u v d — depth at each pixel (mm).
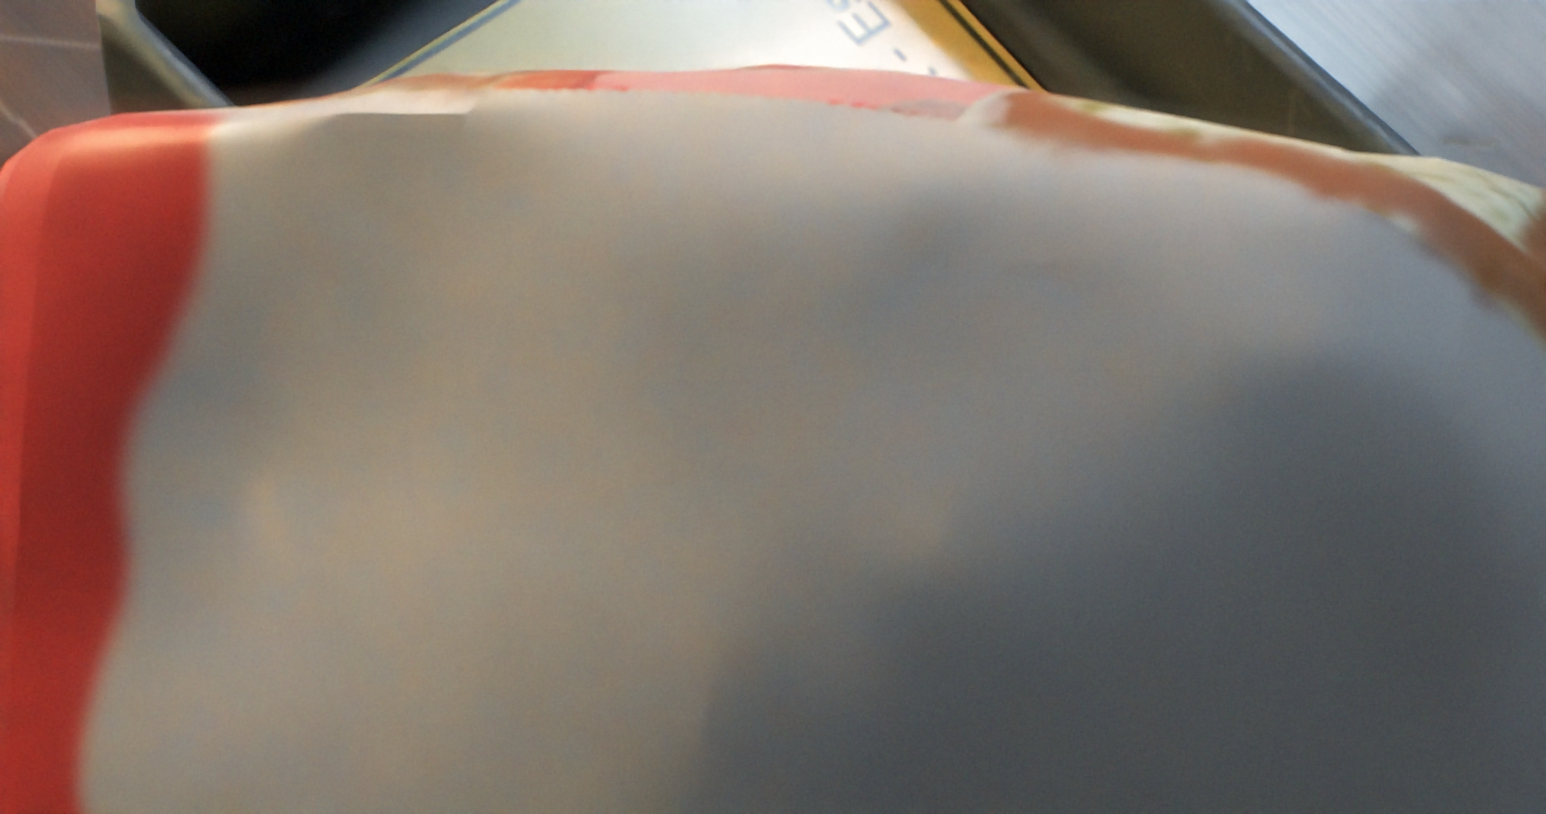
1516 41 465
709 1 451
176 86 413
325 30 448
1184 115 445
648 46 448
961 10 453
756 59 448
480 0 451
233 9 436
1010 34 455
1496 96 462
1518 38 465
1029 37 455
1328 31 464
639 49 447
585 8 449
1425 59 463
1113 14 443
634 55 447
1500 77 463
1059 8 451
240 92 443
